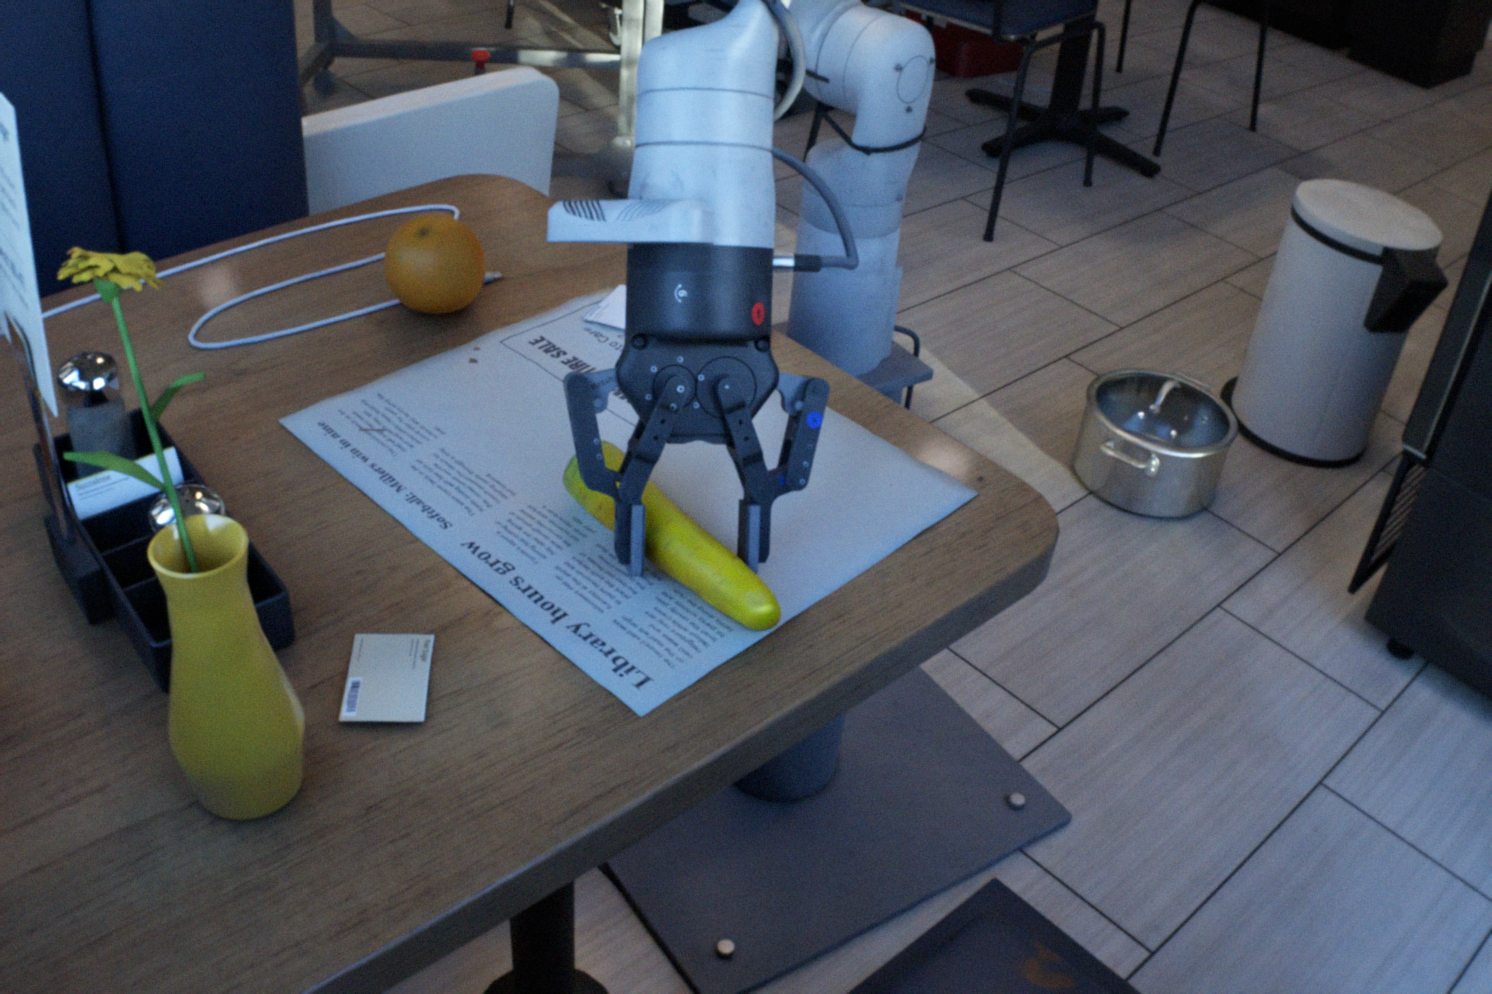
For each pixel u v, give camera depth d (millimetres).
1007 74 3812
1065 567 1980
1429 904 1490
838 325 1231
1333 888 1510
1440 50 4120
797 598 723
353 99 3325
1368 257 2017
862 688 696
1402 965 1418
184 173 1374
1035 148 3342
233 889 546
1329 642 1875
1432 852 1557
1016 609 1896
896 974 934
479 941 1400
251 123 1399
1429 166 3582
